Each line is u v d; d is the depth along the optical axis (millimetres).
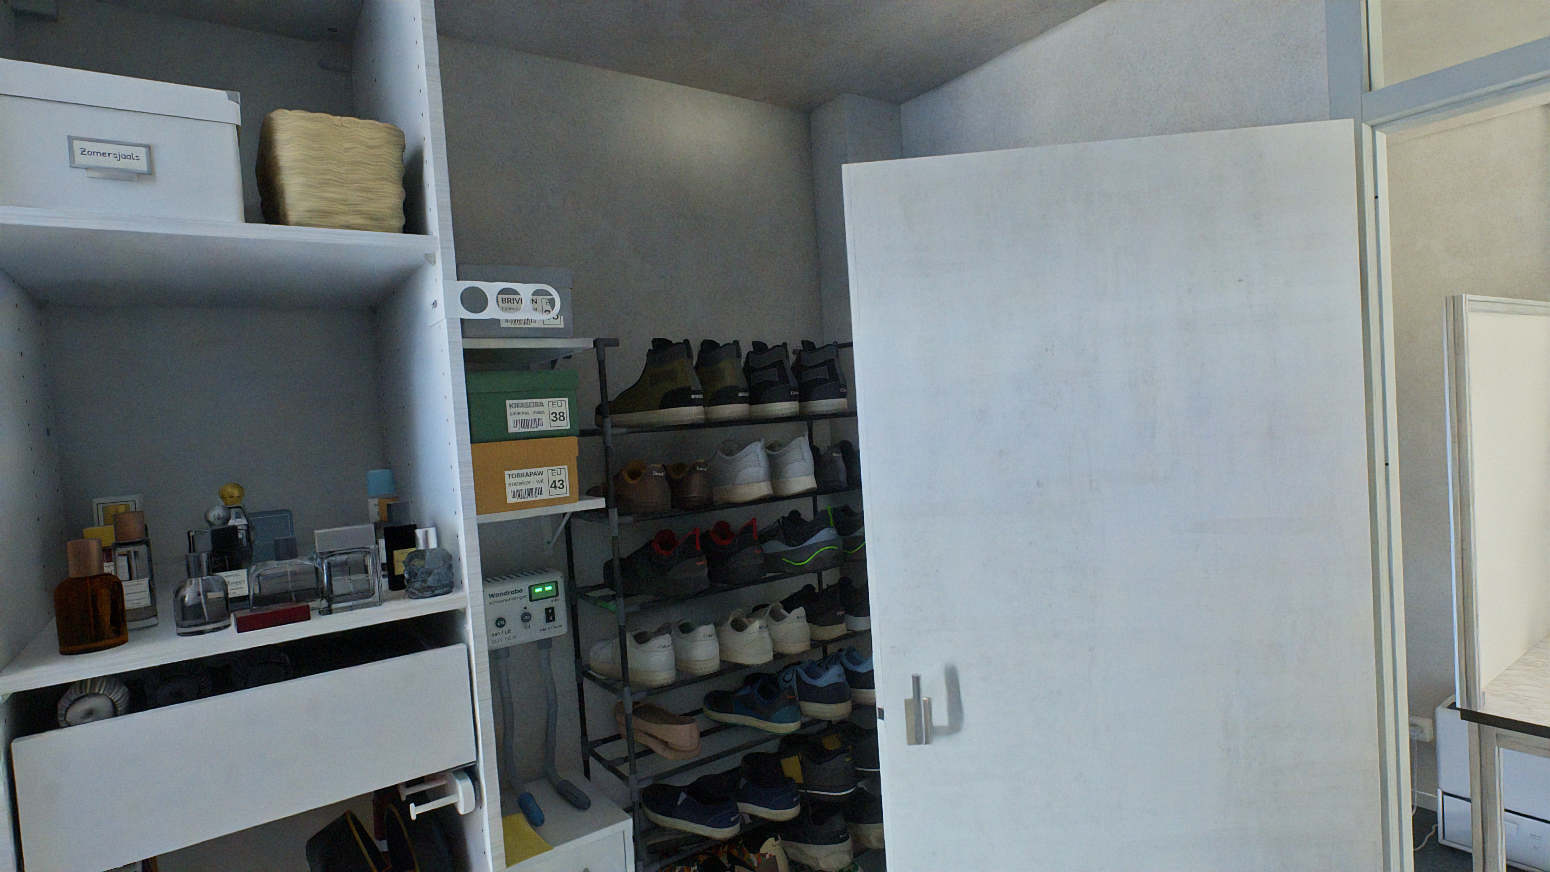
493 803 1086
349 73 1491
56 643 940
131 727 872
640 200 1867
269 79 1417
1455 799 2592
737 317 2022
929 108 2073
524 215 1707
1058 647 1337
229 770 923
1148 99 1602
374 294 1346
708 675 1629
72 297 1200
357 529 1014
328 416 1467
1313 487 1295
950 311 1326
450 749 1065
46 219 829
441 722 1059
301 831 1436
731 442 1718
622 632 1519
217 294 1254
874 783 2156
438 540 1196
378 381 1511
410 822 1205
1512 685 1792
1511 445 1927
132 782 872
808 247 2157
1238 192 1284
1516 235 2591
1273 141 1277
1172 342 1302
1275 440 1296
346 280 1214
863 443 1385
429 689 1051
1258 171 1280
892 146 2137
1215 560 1312
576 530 1769
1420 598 2876
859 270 1334
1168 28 1558
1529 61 1136
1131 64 1625
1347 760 1310
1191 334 1299
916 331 1332
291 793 959
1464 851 2629
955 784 1360
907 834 1370
